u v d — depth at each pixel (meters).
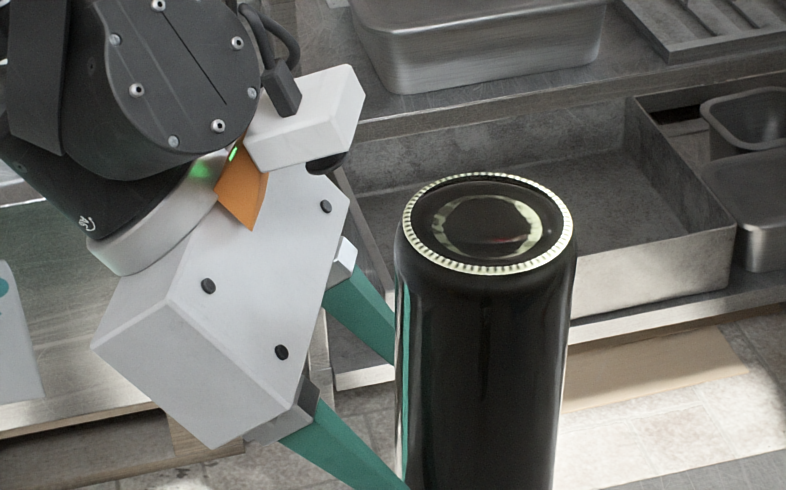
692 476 0.796
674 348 2.149
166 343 0.488
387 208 2.205
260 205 0.527
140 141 0.441
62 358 1.822
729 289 2.013
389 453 2.004
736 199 2.015
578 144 2.291
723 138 2.190
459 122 1.711
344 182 2.044
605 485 1.934
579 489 1.930
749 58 1.760
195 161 0.507
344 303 0.598
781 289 2.019
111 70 0.432
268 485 1.965
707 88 2.634
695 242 1.942
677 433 2.008
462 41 1.682
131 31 0.439
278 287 0.528
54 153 0.488
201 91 0.452
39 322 1.780
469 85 1.730
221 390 0.499
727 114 2.255
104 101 0.437
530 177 2.259
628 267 1.937
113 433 2.033
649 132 2.190
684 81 1.757
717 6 1.845
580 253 2.090
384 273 1.865
